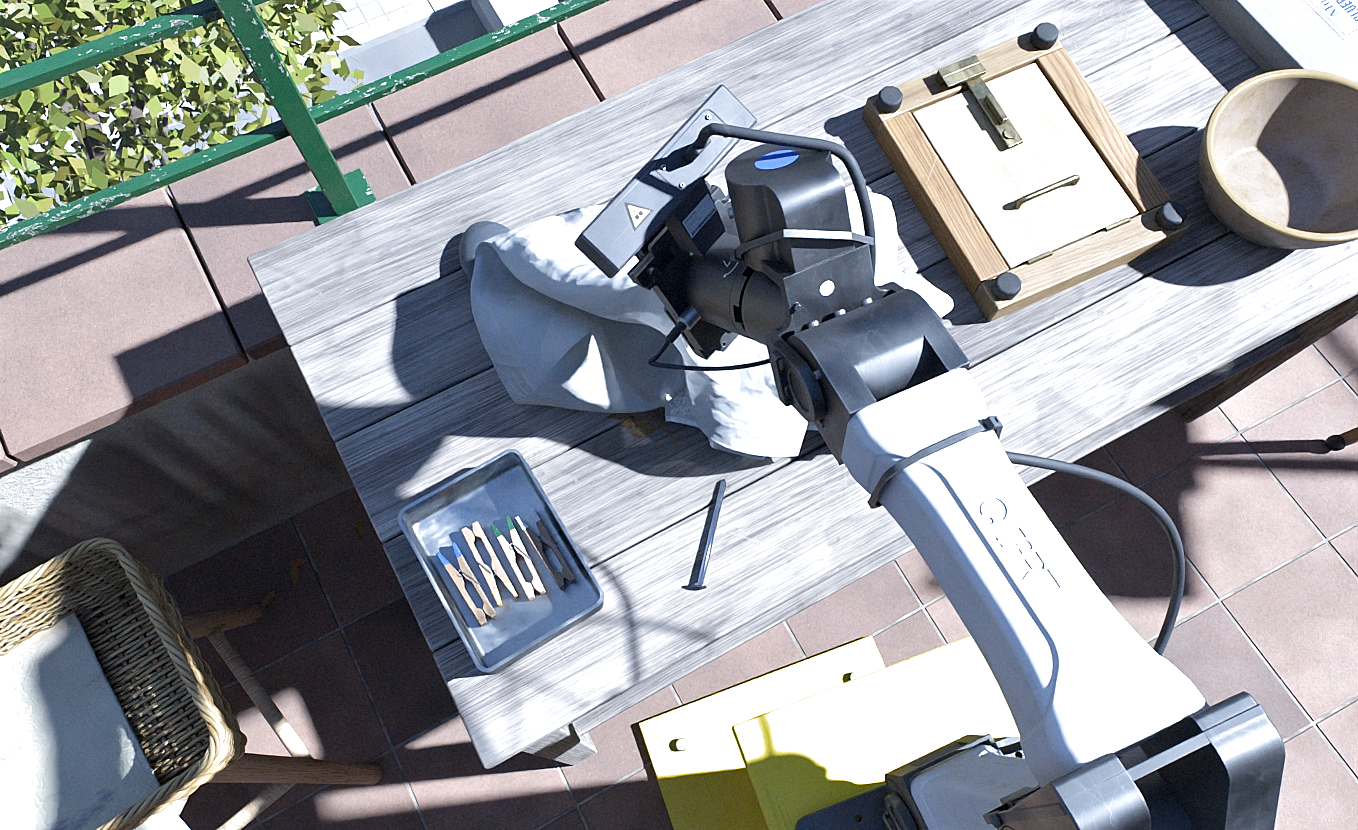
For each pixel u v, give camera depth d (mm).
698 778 1508
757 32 1065
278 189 1216
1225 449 1699
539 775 1520
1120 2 1079
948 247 969
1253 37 1035
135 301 1166
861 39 1063
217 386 1219
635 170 1009
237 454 1385
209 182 1218
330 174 1130
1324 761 1541
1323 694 1572
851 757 851
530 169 1008
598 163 1011
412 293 962
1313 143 999
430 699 1554
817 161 535
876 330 517
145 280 1175
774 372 546
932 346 510
